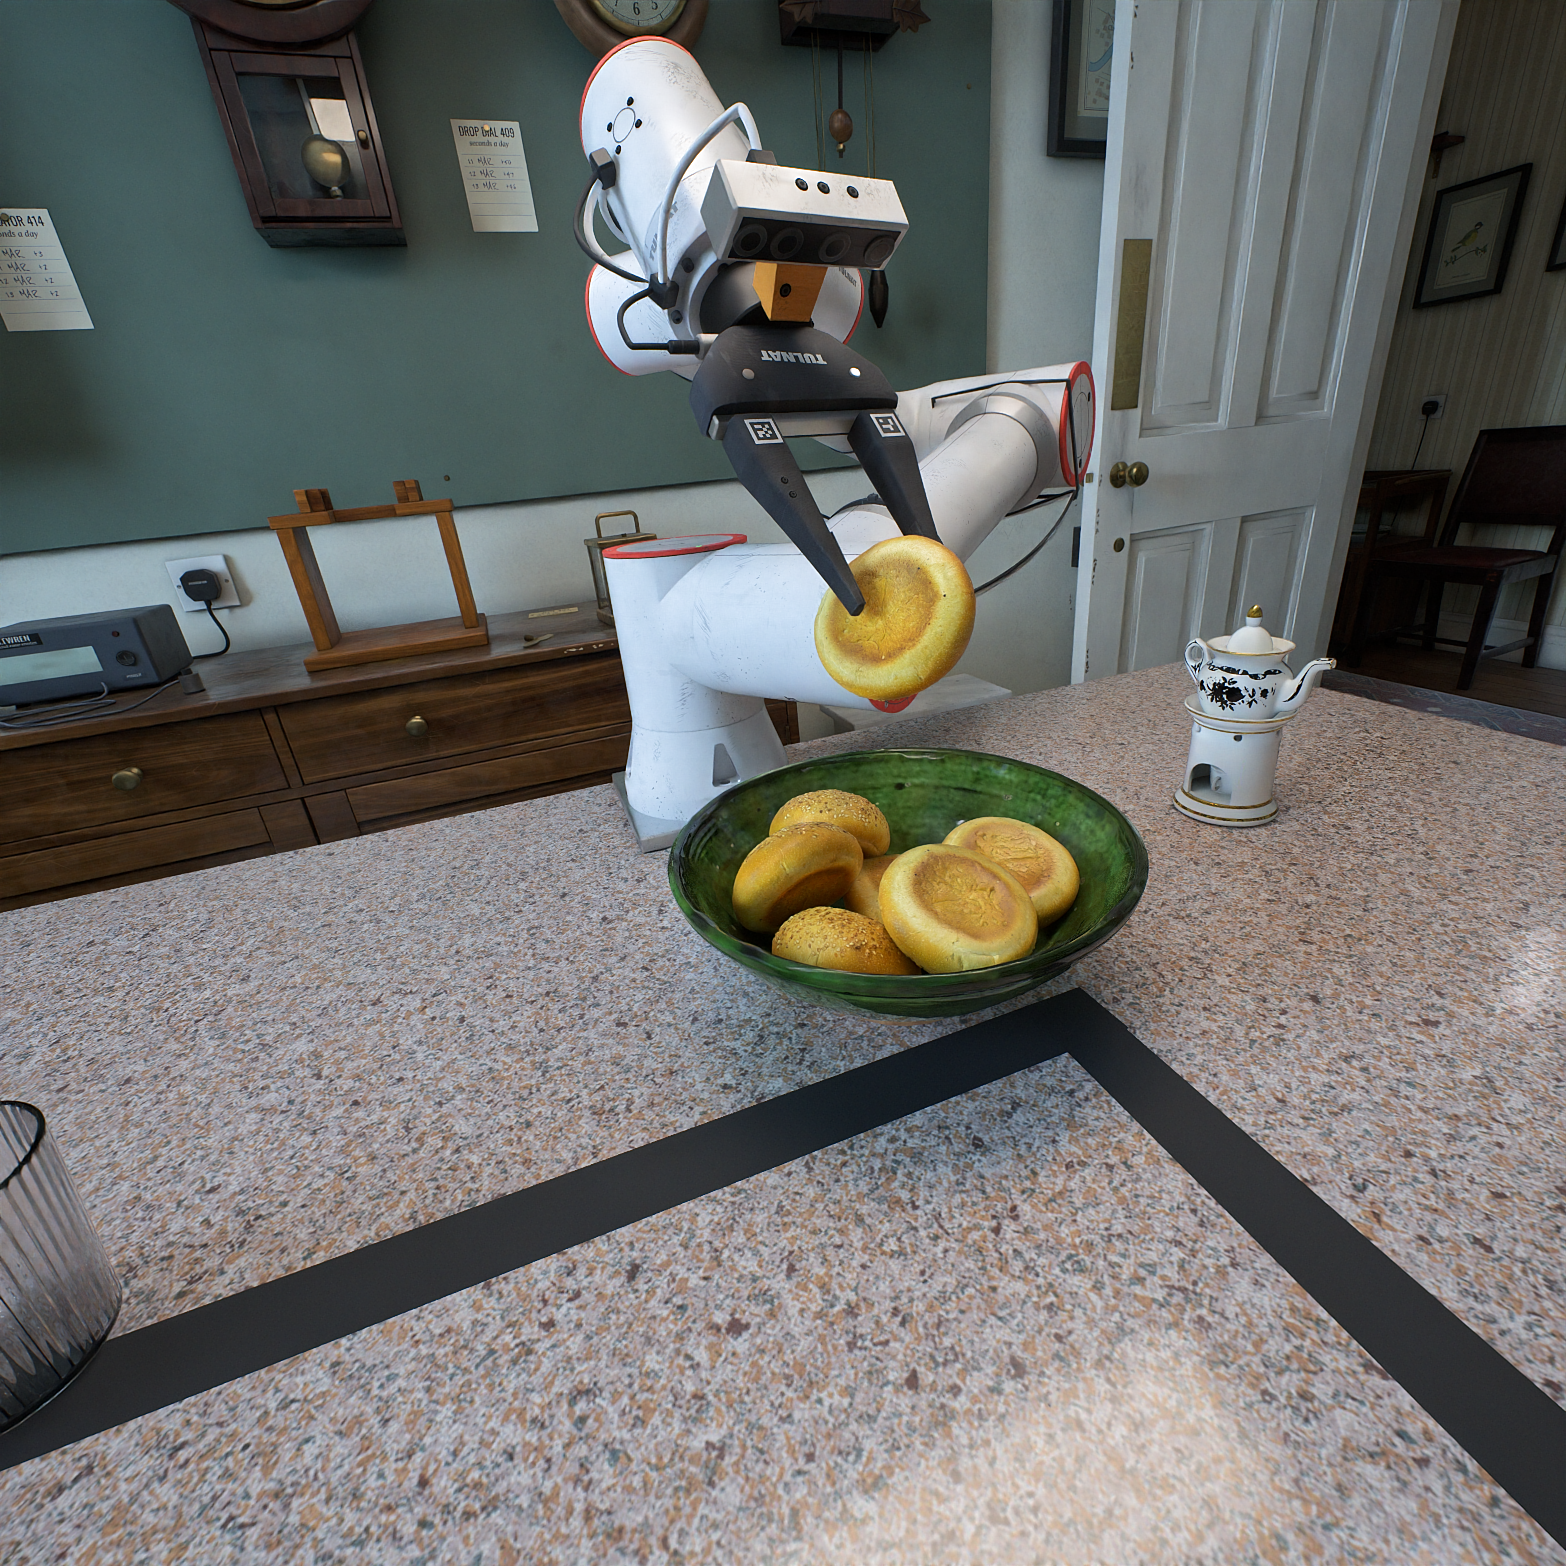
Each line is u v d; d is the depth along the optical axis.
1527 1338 0.244
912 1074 0.369
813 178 0.321
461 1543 0.221
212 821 1.066
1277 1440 0.226
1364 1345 0.246
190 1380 0.268
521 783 1.204
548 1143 0.351
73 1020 0.470
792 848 0.377
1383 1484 0.214
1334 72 1.530
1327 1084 0.342
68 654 1.065
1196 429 1.699
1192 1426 0.231
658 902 0.537
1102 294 1.518
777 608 0.506
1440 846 0.513
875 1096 0.359
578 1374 0.259
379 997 0.464
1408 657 3.257
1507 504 2.915
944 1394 0.244
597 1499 0.227
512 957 0.490
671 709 0.602
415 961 0.496
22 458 1.159
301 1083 0.401
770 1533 0.216
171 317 1.163
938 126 1.454
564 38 1.213
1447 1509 0.208
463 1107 0.376
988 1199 0.305
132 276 1.132
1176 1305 0.263
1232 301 1.628
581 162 1.277
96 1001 0.487
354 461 1.310
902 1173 0.320
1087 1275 0.274
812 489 1.633
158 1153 0.366
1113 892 0.361
